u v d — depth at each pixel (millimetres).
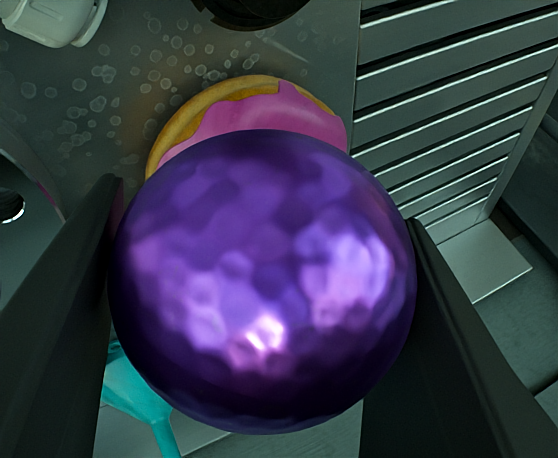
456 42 243
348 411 417
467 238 490
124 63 163
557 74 320
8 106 153
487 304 464
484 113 316
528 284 472
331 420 414
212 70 184
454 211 446
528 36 265
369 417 71
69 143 178
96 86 165
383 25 207
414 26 216
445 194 395
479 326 53
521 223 496
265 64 194
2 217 168
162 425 340
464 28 234
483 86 287
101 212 54
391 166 318
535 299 463
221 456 401
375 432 68
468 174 390
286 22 181
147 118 188
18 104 154
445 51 242
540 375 422
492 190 444
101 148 188
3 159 146
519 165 536
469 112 305
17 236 176
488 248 480
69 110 167
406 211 384
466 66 262
